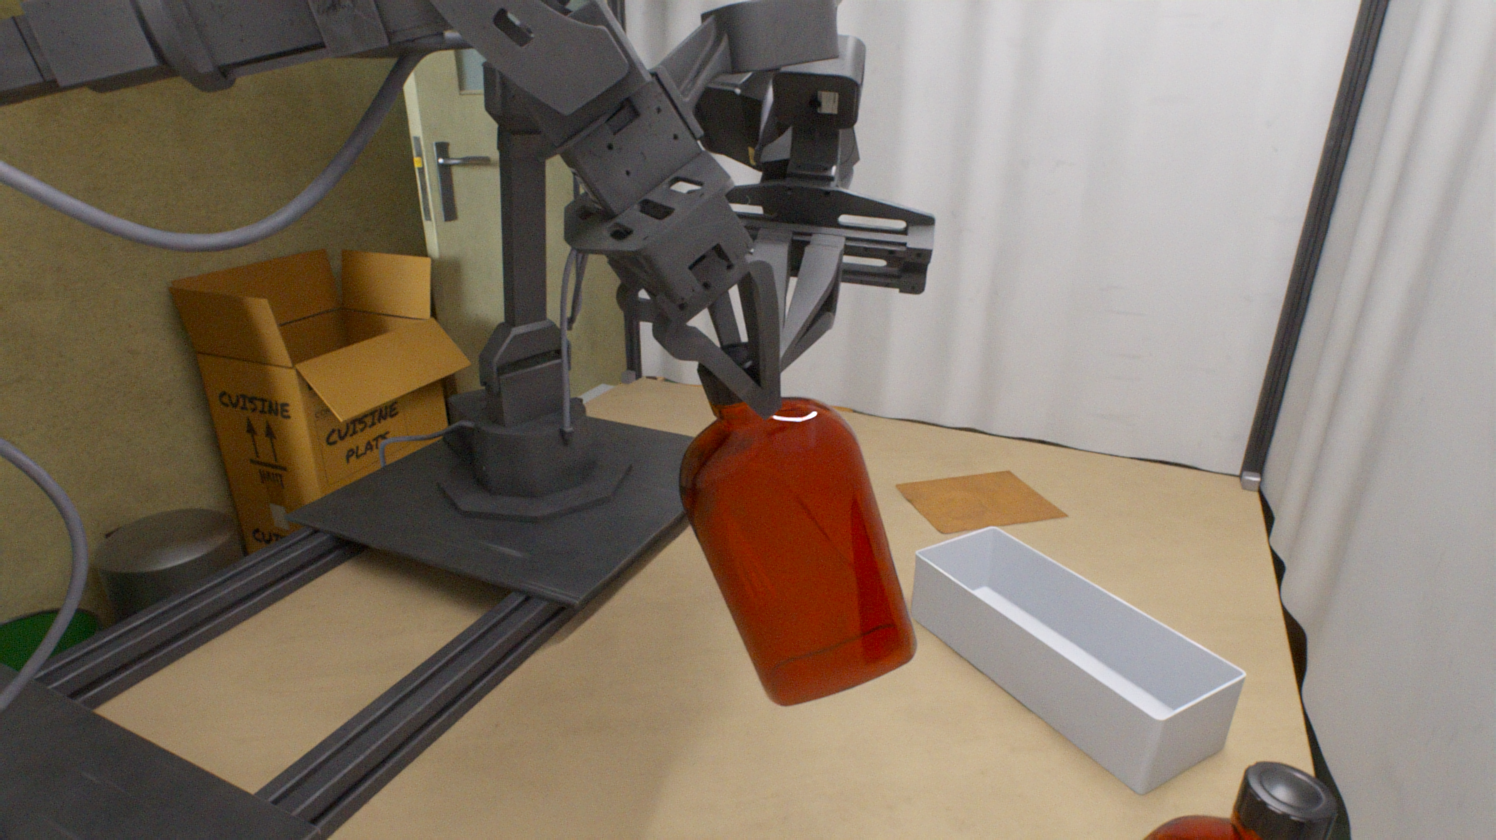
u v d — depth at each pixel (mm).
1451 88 625
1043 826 575
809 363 1305
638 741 650
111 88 300
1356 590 619
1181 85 961
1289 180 948
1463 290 526
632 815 585
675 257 287
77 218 298
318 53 290
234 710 684
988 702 689
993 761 630
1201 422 1087
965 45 1054
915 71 1082
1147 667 689
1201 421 1086
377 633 778
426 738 639
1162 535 941
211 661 742
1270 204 966
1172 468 1102
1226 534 943
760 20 320
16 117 1521
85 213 298
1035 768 624
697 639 768
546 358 935
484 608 814
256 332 1684
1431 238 629
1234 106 955
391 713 632
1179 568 877
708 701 691
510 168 799
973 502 1012
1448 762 436
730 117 590
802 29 327
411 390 1860
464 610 811
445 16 284
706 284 331
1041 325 1132
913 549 914
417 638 771
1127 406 1112
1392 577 566
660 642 764
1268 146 951
